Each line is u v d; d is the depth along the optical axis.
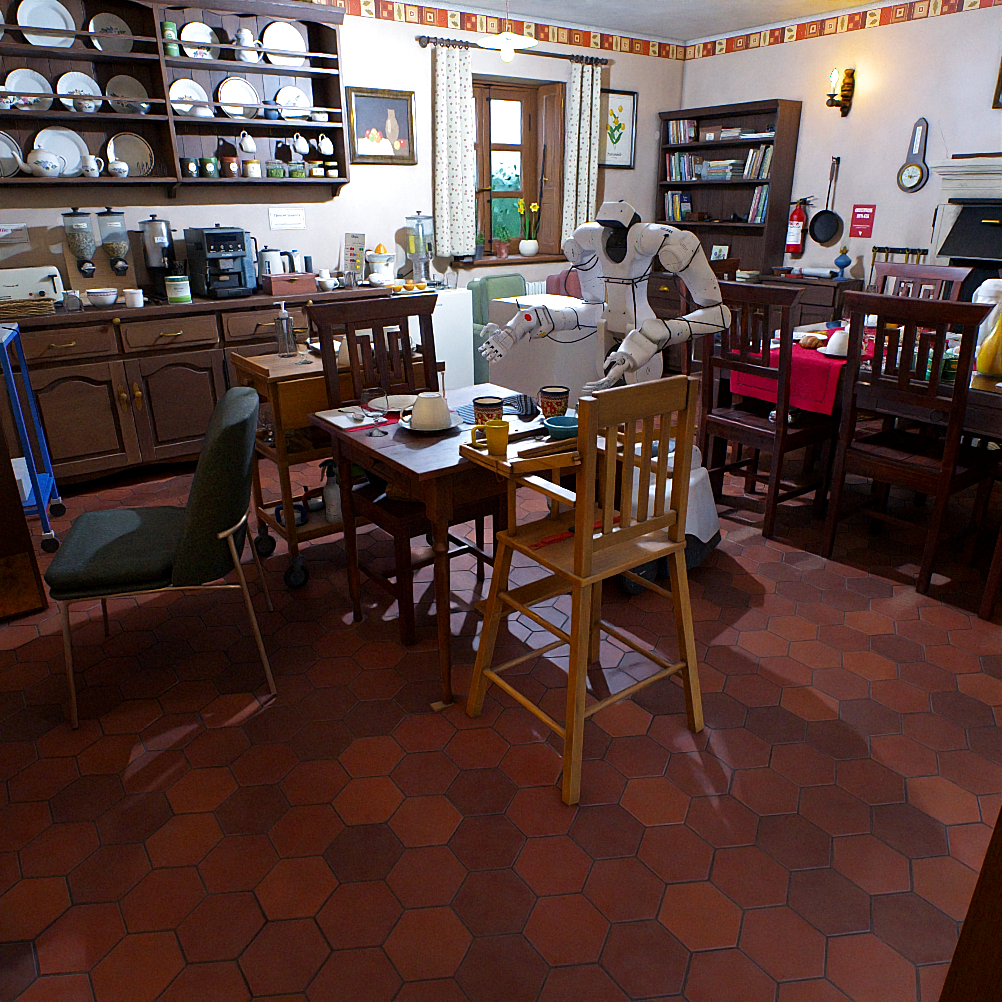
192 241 4.008
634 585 2.769
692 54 5.836
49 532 3.165
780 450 3.114
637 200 6.051
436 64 4.633
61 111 3.515
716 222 5.727
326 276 4.628
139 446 3.881
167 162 3.960
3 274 3.557
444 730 2.106
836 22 4.908
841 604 2.735
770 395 3.233
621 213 2.467
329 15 4.054
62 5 3.547
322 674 2.361
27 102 3.584
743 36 5.459
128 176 3.907
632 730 2.099
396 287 4.527
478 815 1.816
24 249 3.779
